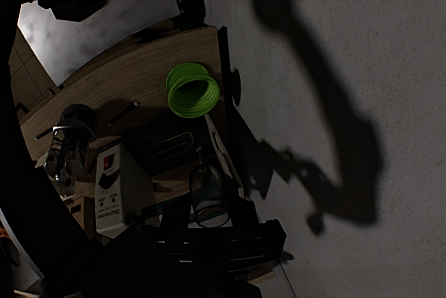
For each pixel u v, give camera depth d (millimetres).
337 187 202
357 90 125
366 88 113
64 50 290
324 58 149
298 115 247
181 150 587
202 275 115
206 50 378
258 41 262
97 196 358
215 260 132
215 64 418
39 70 632
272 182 456
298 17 149
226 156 395
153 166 595
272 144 380
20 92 609
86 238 51
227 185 351
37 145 322
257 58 294
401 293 71
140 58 329
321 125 202
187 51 363
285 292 531
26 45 429
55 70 313
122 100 391
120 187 369
